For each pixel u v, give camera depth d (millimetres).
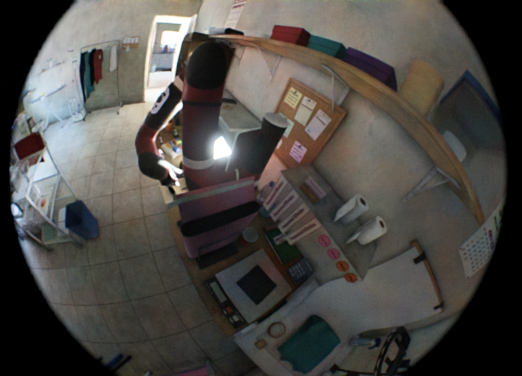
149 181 1490
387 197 399
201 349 516
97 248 691
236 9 830
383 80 199
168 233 1206
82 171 1016
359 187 491
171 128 1088
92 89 1323
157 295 749
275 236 796
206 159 398
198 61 244
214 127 360
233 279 528
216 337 658
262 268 608
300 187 500
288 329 438
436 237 215
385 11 172
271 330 423
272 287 536
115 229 934
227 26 992
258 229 807
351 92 440
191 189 459
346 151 515
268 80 761
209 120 333
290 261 720
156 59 4437
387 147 380
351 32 337
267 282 549
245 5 733
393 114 275
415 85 150
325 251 654
